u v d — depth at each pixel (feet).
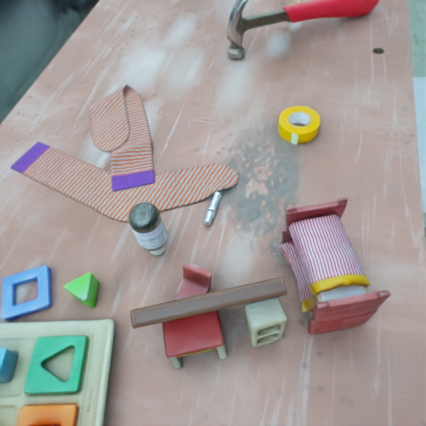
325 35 2.482
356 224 1.643
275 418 1.247
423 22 7.248
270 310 1.212
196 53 2.493
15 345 1.413
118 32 2.730
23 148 2.109
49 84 2.437
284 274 1.538
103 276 1.605
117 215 1.772
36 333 1.437
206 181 1.842
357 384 1.284
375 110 2.038
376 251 1.561
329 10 2.404
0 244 1.747
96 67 2.501
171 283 1.559
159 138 2.060
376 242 1.585
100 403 1.255
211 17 2.737
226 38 2.564
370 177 1.783
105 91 2.343
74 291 1.466
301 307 1.454
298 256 1.461
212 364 1.362
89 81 2.418
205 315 1.315
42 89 2.412
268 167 1.873
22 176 1.985
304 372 1.320
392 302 1.434
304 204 1.727
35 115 2.268
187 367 1.364
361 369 1.310
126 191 1.851
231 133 2.033
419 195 1.701
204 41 2.566
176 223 1.729
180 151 1.989
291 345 1.376
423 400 1.240
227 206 1.758
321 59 2.338
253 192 1.789
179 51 2.523
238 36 2.292
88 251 1.683
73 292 1.464
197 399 1.301
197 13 2.787
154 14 2.833
